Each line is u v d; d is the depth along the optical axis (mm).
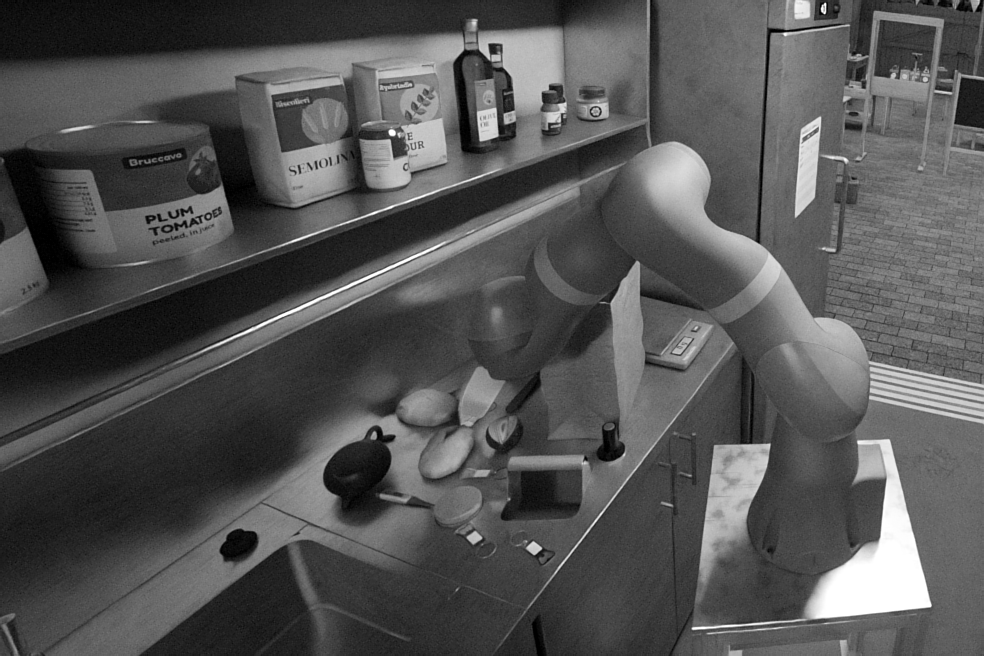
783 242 1730
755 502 1047
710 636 869
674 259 775
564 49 1559
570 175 1672
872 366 2964
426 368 1244
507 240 1443
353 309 1059
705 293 832
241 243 703
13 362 636
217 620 783
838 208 5069
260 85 757
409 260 881
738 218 1636
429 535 926
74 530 697
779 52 1483
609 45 1528
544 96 1290
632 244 754
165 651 722
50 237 653
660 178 775
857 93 7668
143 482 766
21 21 608
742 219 1634
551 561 918
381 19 1044
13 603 646
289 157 793
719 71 1528
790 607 910
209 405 840
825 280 2392
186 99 774
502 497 1019
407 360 1192
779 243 1692
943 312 3576
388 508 960
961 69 11324
